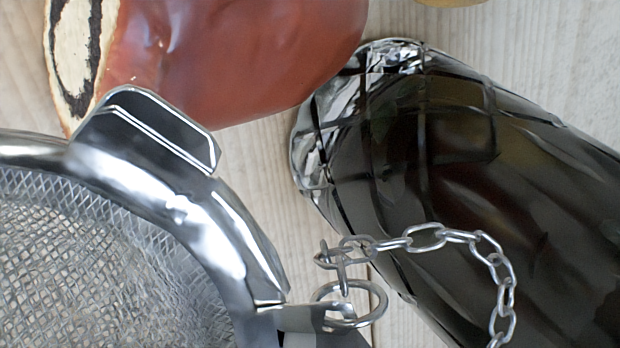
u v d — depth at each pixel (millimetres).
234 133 312
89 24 231
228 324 95
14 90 261
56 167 86
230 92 236
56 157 85
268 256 94
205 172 88
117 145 86
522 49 368
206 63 227
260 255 93
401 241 119
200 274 92
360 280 102
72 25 240
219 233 91
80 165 86
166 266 90
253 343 97
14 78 260
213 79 231
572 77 394
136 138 86
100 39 226
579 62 392
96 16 227
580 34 383
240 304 94
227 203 90
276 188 334
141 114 86
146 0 214
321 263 107
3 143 84
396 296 403
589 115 415
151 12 216
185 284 91
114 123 85
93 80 236
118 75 228
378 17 320
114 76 229
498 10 350
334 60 254
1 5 247
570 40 382
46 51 258
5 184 87
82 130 85
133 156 87
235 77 234
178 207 89
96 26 228
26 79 262
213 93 234
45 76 265
